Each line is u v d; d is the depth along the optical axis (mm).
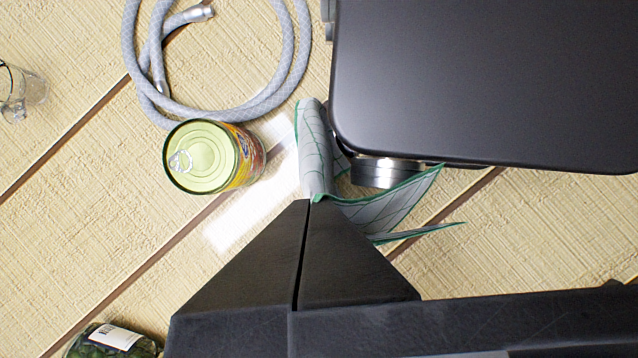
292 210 128
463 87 195
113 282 468
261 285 65
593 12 187
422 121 197
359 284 61
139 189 459
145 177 457
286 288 62
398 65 197
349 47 199
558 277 416
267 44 434
